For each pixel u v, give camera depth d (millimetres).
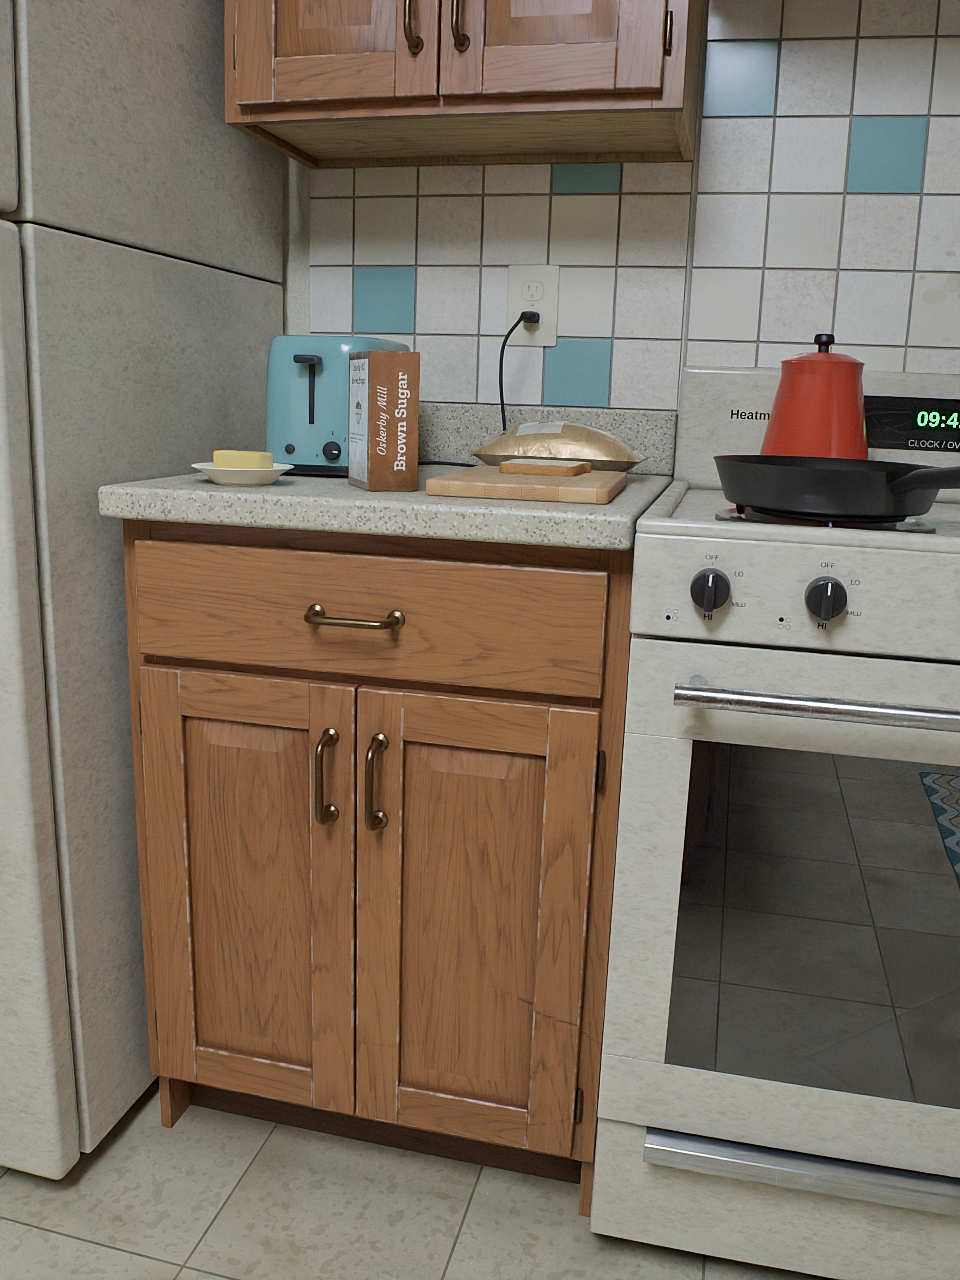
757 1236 1188
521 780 1192
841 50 1475
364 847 1256
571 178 1602
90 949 1334
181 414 1445
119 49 1222
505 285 1661
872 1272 1163
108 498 1207
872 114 1483
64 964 1300
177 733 1285
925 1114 1098
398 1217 1328
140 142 1285
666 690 1069
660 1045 1155
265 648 1231
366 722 1220
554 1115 1272
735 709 997
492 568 1144
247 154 1559
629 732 1088
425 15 1302
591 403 1668
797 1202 1167
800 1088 1126
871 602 1006
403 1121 1328
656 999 1144
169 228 1370
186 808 1310
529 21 1277
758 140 1527
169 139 1348
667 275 1599
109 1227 1290
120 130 1242
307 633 1214
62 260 1161
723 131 1536
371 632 1195
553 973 1231
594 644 1135
